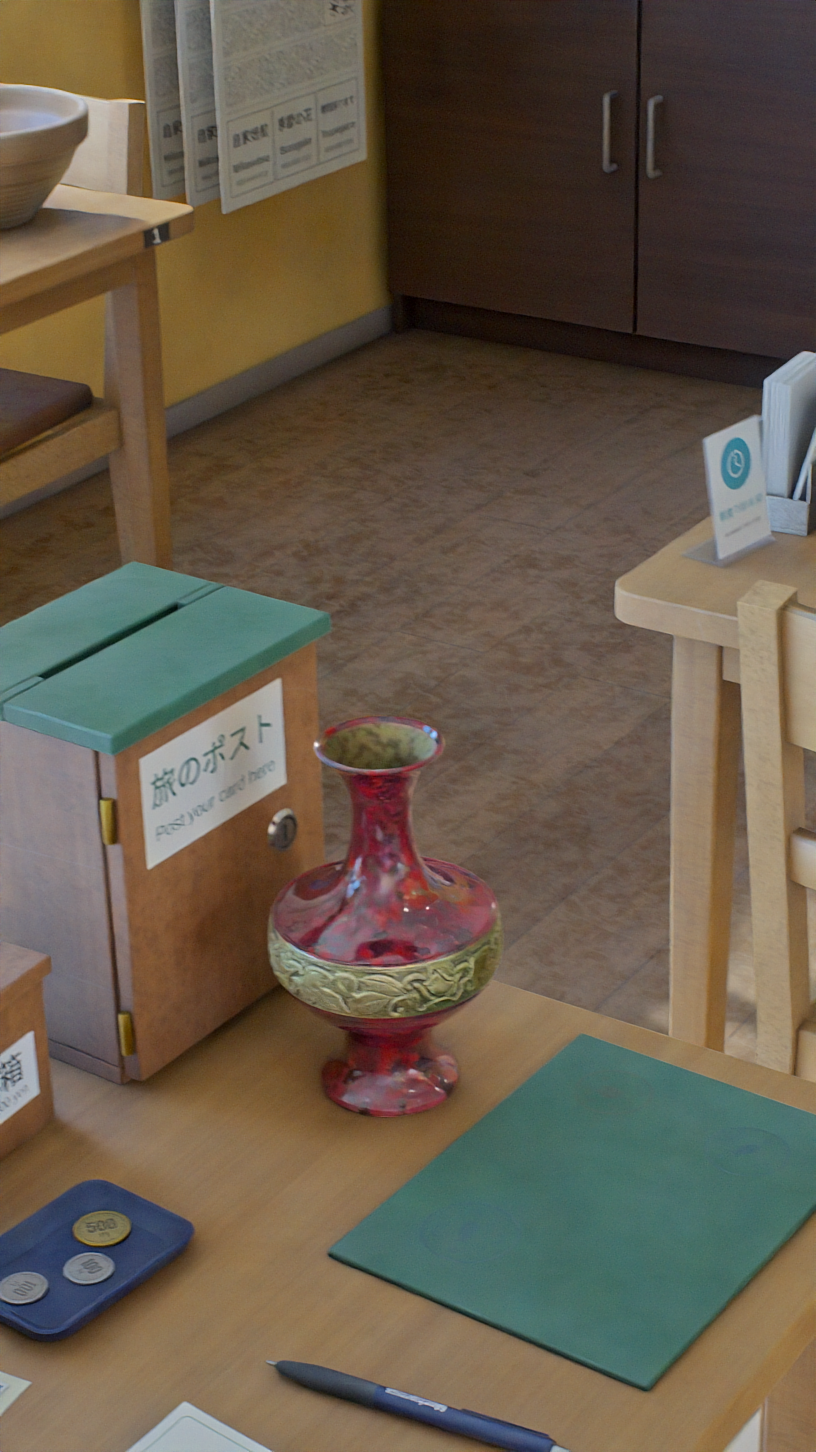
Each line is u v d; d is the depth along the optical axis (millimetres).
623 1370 1131
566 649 3746
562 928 3049
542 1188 1250
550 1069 1340
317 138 4398
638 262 4700
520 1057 1358
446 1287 1185
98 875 1291
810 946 2999
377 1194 1255
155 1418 1117
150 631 1348
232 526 4201
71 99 3167
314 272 4850
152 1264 1192
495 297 4897
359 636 3804
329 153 4437
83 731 1249
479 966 1273
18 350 4209
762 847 1993
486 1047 1367
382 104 4913
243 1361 1149
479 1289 1183
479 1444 1097
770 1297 1179
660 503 4246
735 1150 1273
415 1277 1192
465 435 4556
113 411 3455
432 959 1255
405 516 4222
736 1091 1318
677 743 2178
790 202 4491
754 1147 1275
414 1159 1280
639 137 4604
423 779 3395
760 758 1948
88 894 1301
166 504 3337
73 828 1289
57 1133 1307
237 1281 1199
